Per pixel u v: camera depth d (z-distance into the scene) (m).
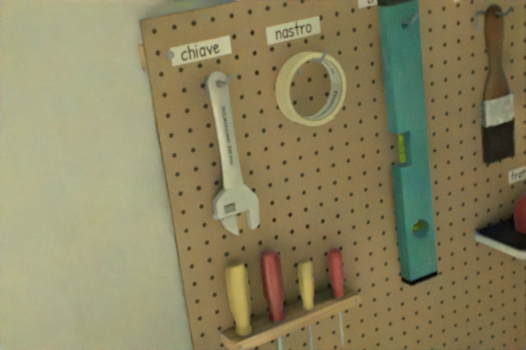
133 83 0.969
